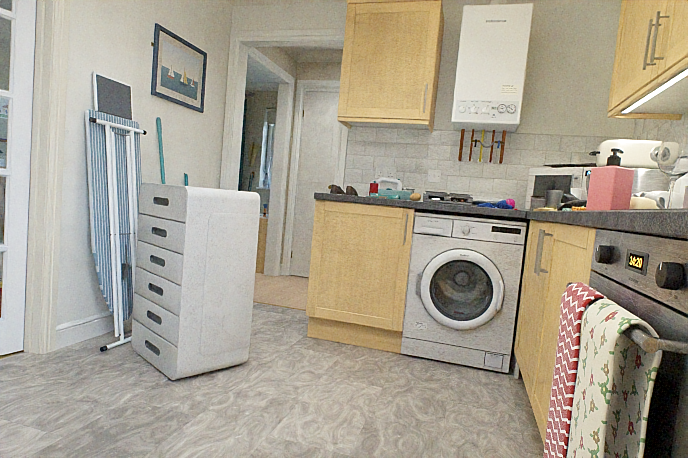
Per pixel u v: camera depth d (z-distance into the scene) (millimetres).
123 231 2407
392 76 2761
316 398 1925
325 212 2631
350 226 2591
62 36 2048
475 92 2651
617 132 2704
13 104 1984
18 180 2036
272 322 3000
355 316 2603
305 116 4665
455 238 2446
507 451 1635
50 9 2011
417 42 2708
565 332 942
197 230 1909
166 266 1995
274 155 4618
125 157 2429
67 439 1462
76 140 2199
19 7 1961
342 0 3143
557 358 977
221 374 2084
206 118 3222
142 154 2643
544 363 1561
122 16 2390
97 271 2250
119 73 2412
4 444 1405
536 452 1647
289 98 4550
